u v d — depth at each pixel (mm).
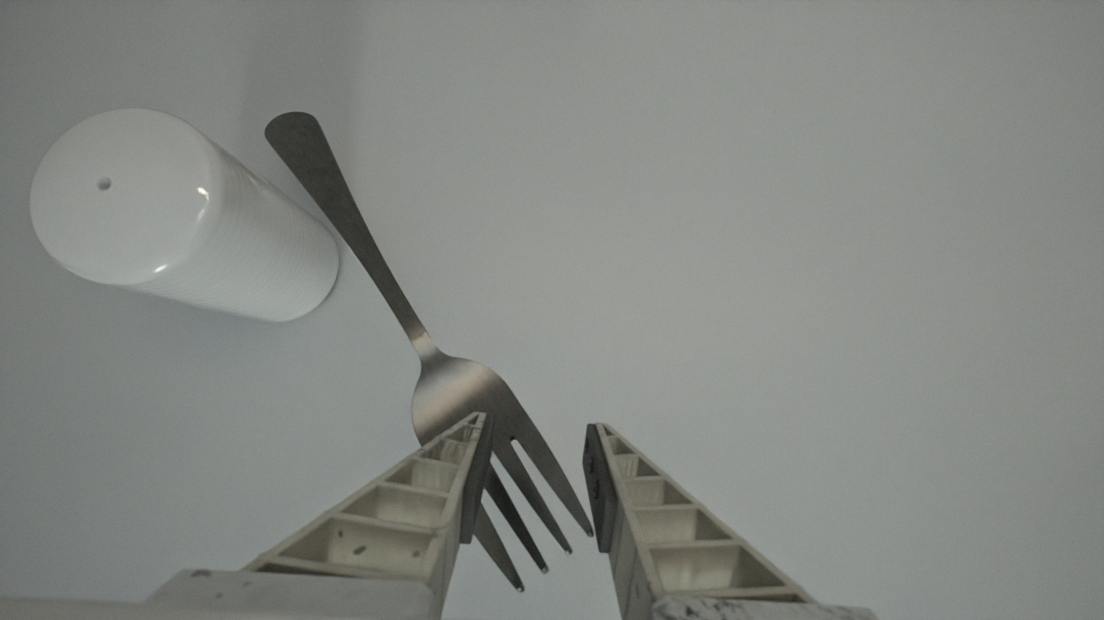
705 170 209
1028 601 188
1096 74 222
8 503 181
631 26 218
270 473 186
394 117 208
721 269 203
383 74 211
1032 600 188
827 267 205
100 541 181
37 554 179
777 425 195
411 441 189
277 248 151
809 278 204
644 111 213
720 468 192
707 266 203
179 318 193
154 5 212
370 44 213
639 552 59
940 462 195
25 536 180
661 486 80
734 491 190
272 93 208
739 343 199
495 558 82
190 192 121
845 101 216
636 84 214
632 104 213
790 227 207
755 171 210
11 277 193
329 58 211
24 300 192
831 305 203
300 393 191
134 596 178
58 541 180
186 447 186
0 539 180
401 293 127
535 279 200
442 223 202
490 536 88
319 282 182
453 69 212
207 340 192
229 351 192
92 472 184
